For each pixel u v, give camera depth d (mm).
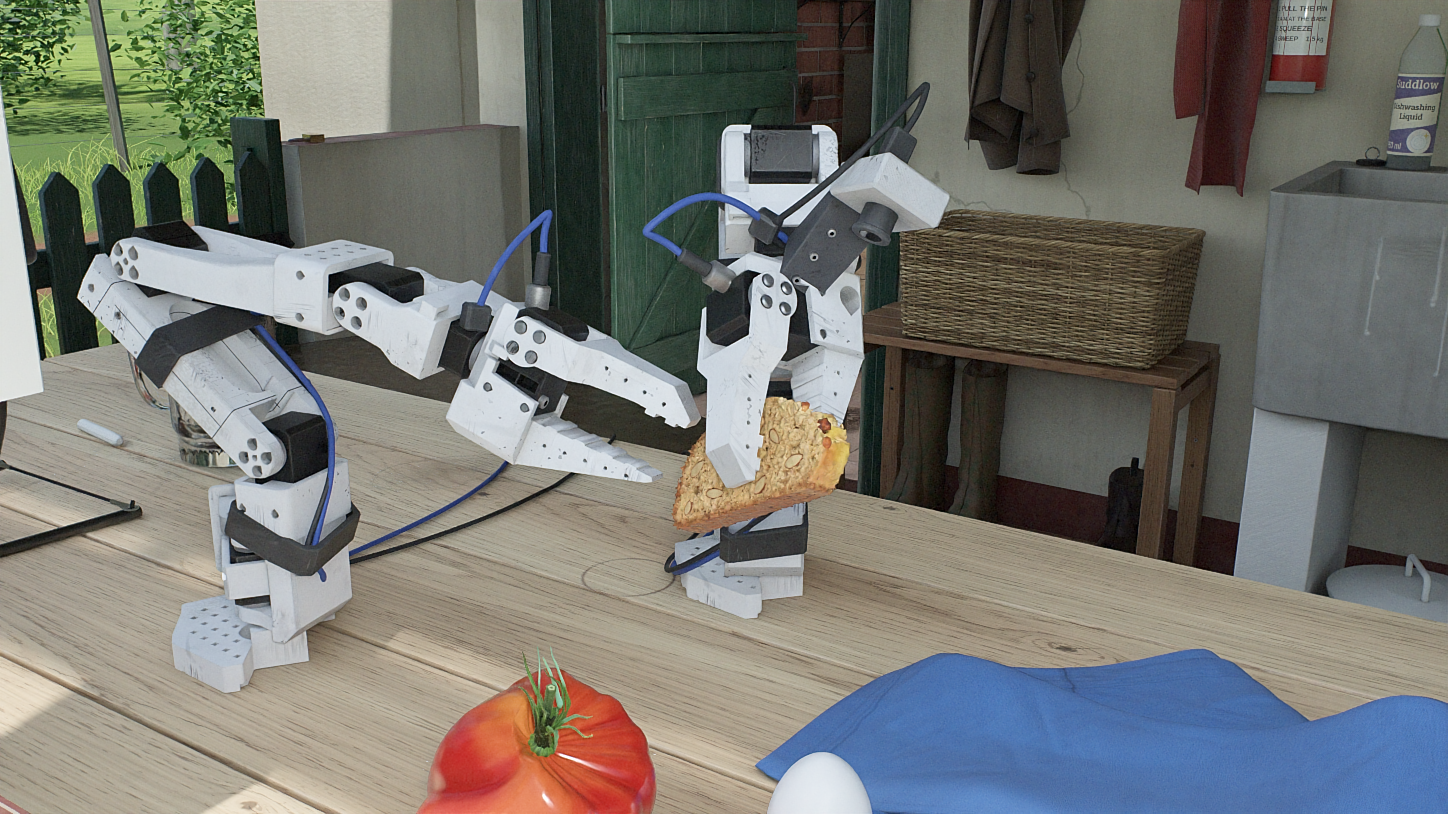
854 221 561
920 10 2723
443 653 720
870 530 897
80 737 634
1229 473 2591
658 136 3657
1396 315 1862
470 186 3289
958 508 2724
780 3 4036
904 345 2556
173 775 603
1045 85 2446
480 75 3433
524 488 974
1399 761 515
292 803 582
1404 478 2415
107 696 672
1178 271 2343
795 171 600
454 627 751
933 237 2467
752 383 548
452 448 1063
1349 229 1866
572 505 940
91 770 606
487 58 3407
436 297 593
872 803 560
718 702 670
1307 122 2367
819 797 502
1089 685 678
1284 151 2400
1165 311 2326
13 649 722
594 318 3596
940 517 921
